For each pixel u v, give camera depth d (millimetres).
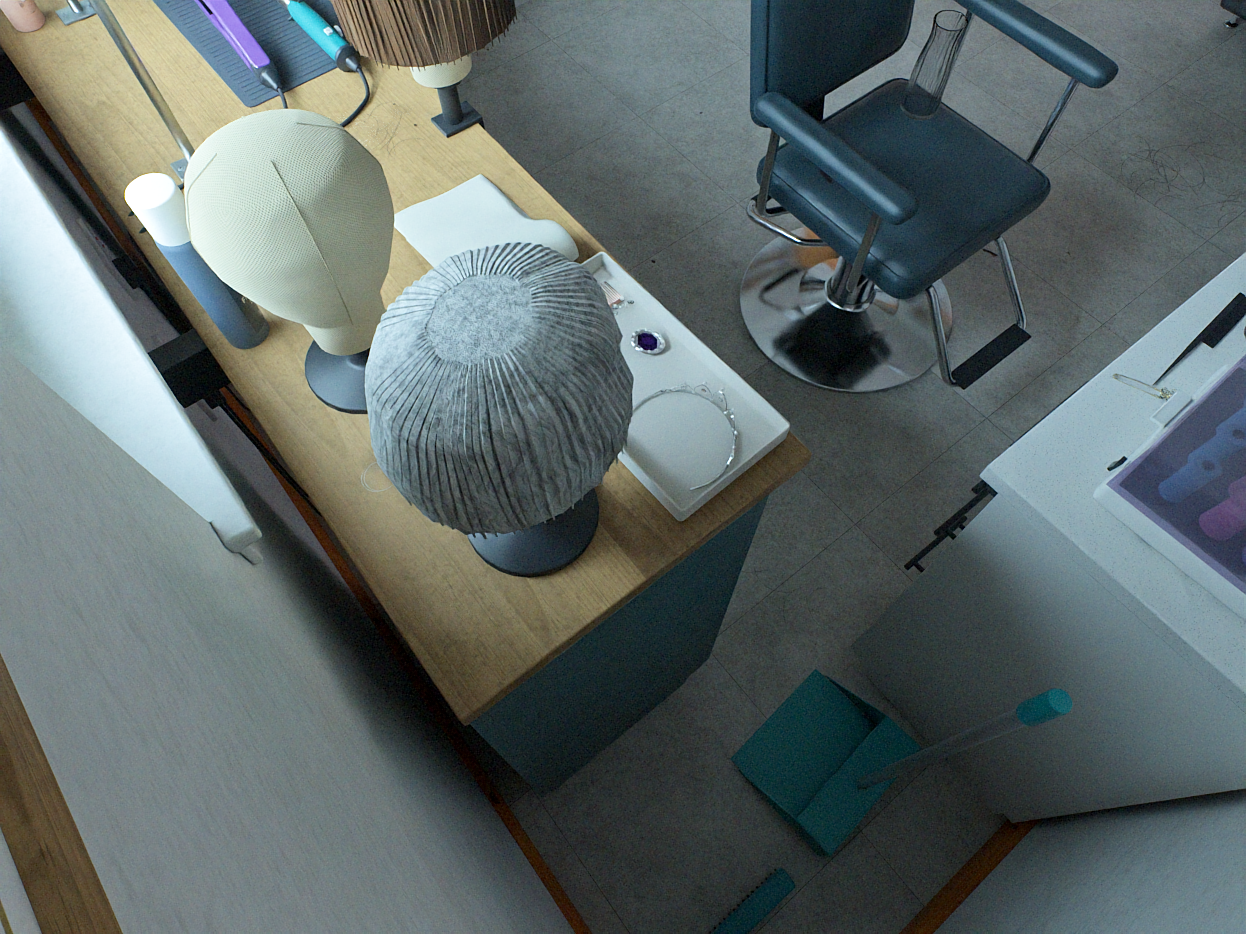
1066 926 1062
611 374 628
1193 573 901
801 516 1881
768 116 1516
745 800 1600
